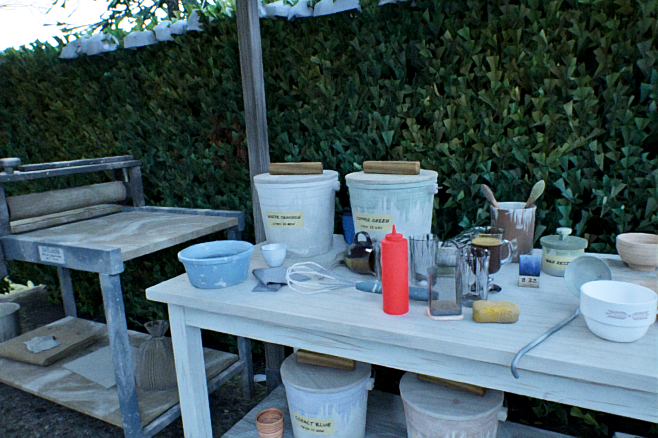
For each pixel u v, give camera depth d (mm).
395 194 1279
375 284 1093
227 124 2170
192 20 2090
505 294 1086
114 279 1427
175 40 2145
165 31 2182
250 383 2054
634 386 742
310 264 1392
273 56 1963
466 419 1126
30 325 3005
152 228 1750
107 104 2542
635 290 879
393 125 1780
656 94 1369
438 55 1655
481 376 901
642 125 1399
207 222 1811
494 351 837
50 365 2026
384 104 1740
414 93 1736
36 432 1913
